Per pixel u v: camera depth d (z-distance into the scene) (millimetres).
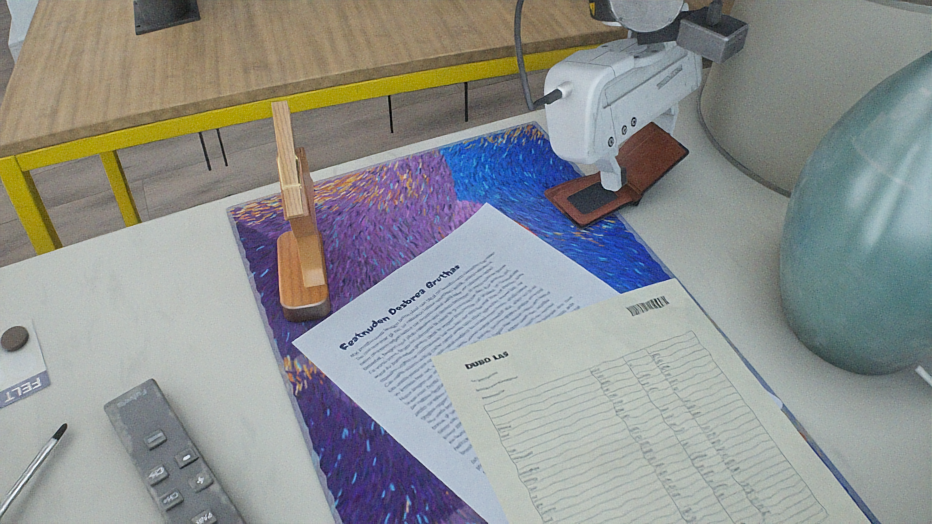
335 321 591
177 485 469
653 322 582
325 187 708
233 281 626
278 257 619
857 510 456
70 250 657
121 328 590
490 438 513
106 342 580
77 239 1779
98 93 778
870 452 496
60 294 618
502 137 759
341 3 905
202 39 853
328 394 543
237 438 518
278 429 524
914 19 562
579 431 516
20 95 786
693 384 541
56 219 1834
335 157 1982
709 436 509
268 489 490
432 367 558
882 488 476
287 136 486
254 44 838
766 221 669
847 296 487
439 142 757
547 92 610
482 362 559
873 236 458
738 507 469
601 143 617
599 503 477
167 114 759
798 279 527
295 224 544
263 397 543
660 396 534
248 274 629
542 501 479
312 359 565
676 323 581
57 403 538
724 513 467
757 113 685
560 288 611
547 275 621
